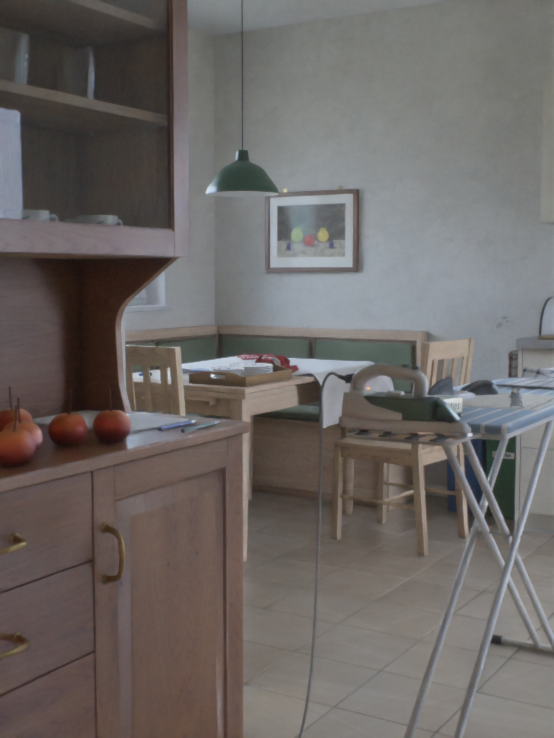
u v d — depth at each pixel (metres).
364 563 4.227
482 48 5.206
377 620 3.530
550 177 4.737
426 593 3.829
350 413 2.201
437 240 5.414
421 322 5.498
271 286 5.974
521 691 2.928
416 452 4.317
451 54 5.294
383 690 2.935
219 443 2.156
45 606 1.724
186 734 2.104
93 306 2.376
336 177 5.697
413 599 3.758
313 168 5.768
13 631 1.662
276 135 5.877
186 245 2.237
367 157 5.588
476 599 3.758
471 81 5.249
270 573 4.085
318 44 5.691
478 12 5.202
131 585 1.924
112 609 1.877
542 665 3.123
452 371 4.440
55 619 1.747
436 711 2.794
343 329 5.682
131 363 4.065
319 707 2.820
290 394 4.505
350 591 3.853
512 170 5.174
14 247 1.797
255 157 5.963
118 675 1.914
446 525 4.868
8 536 1.643
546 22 5.028
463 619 3.540
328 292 5.780
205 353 5.998
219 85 6.054
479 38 5.210
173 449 1.997
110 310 2.350
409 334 5.475
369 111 5.561
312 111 5.744
